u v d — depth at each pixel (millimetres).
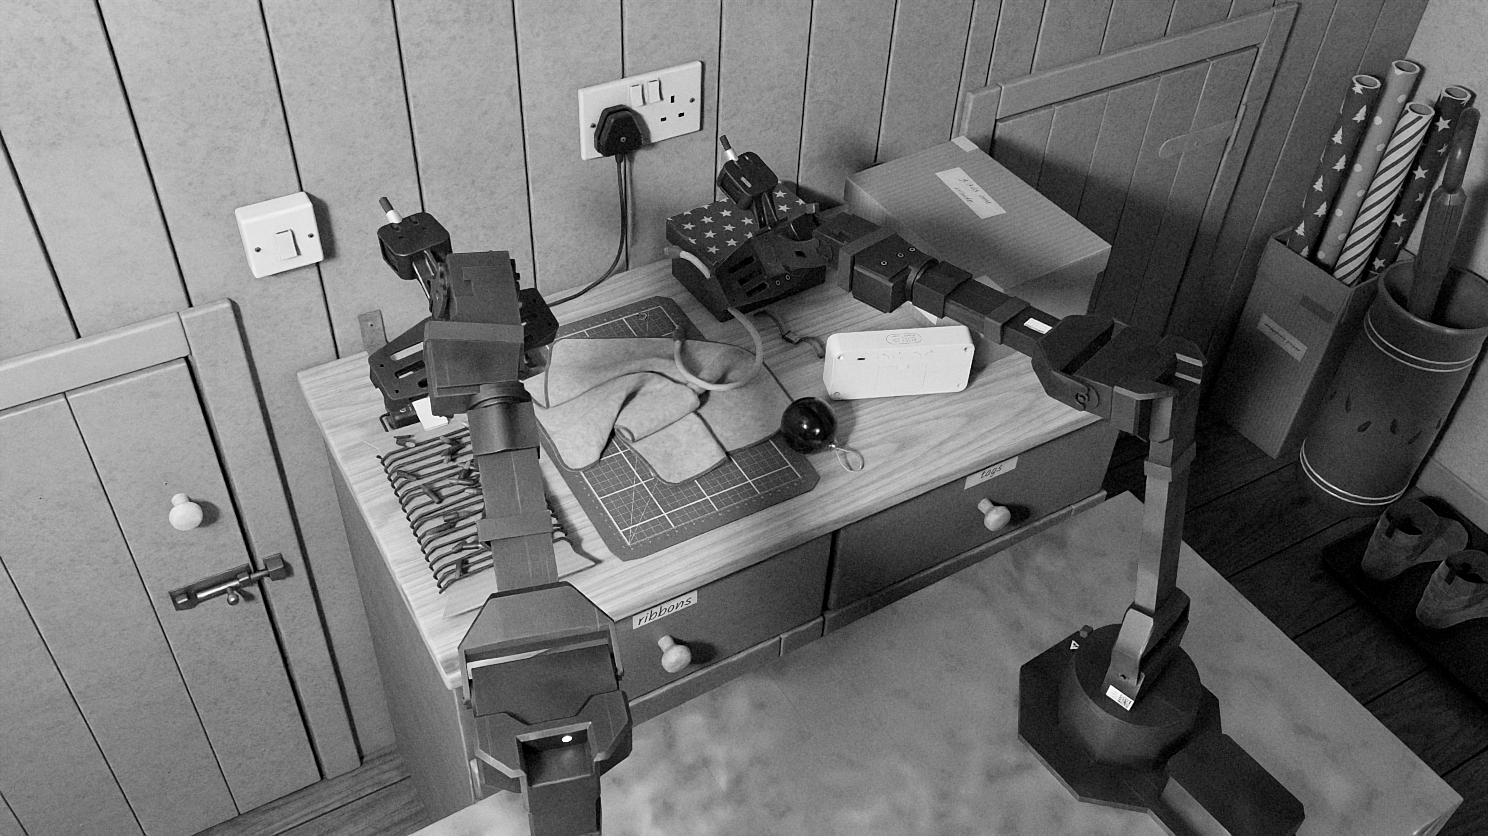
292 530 1628
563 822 852
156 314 1367
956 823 1278
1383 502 2417
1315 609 2294
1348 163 2388
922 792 1300
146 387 1398
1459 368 2202
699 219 1596
